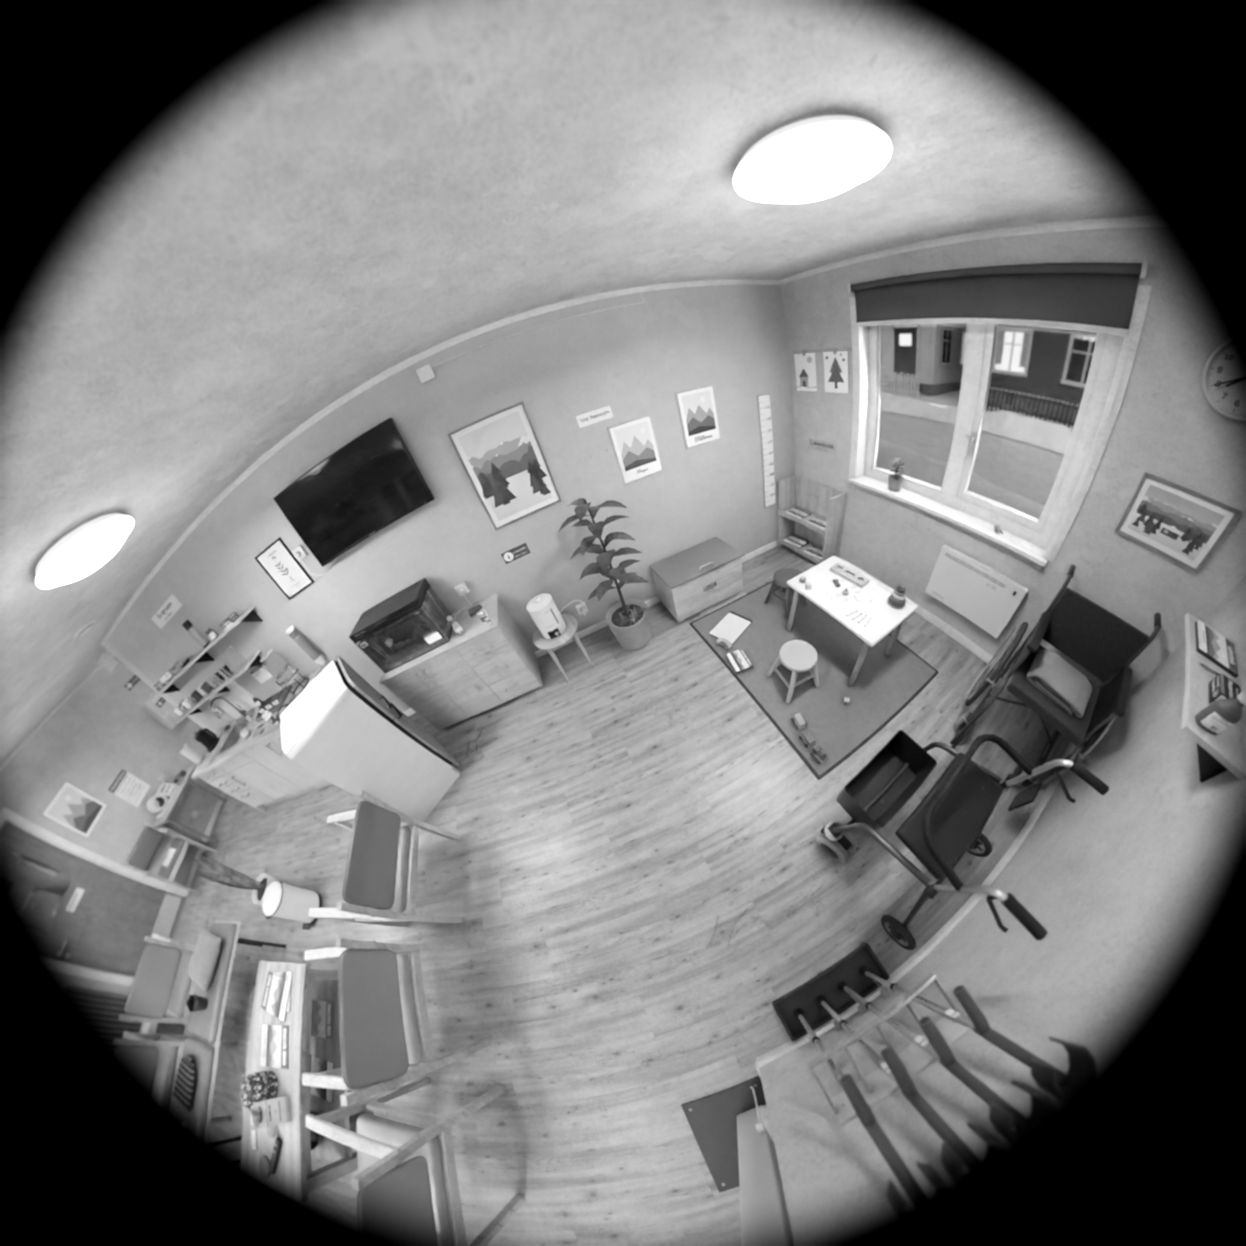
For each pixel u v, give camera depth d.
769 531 2.804
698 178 0.426
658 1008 0.737
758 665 1.980
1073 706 0.541
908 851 0.882
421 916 0.960
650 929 1.022
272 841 1.621
